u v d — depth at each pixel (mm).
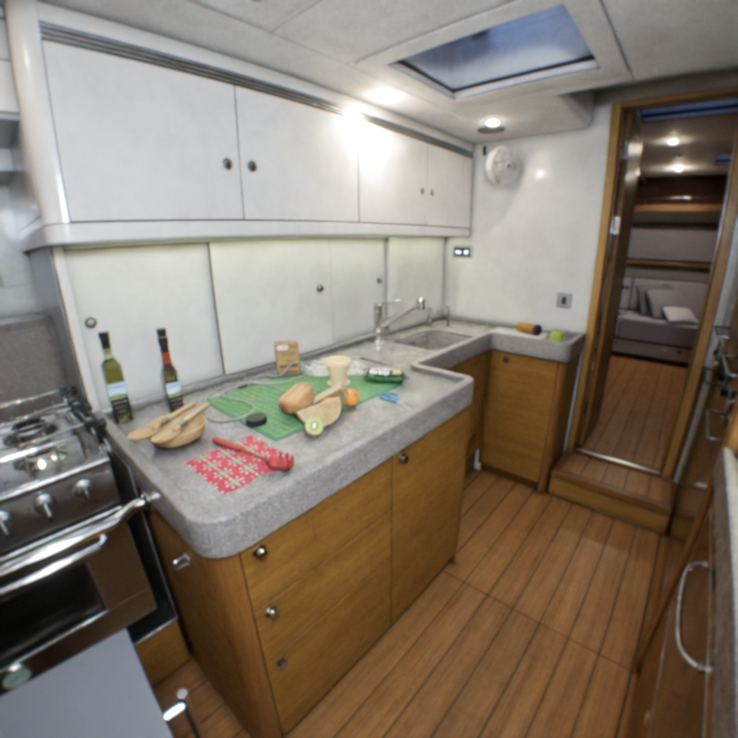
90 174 911
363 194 1669
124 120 938
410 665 1309
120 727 382
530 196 2151
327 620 1079
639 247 4422
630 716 1087
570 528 1958
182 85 1022
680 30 909
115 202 972
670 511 1794
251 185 1265
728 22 847
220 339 1519
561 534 1920
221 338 1512
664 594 1161
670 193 4102
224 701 1182
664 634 1001
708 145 2572
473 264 2507
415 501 1327
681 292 4205
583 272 2075
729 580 560
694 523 1041
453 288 2653
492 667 1286
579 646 1336
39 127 812
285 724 1031
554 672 1251
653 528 1887
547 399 2080
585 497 2105
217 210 1197
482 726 1102
